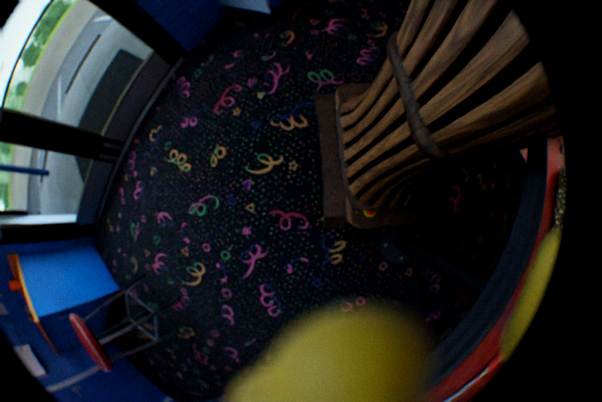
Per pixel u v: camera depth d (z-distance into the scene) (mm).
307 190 792
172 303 861
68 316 526
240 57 931
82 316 725
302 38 844
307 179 795
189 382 889
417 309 588
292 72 845
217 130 925
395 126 276
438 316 531
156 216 998
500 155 119
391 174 341
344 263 725
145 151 1061
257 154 860
